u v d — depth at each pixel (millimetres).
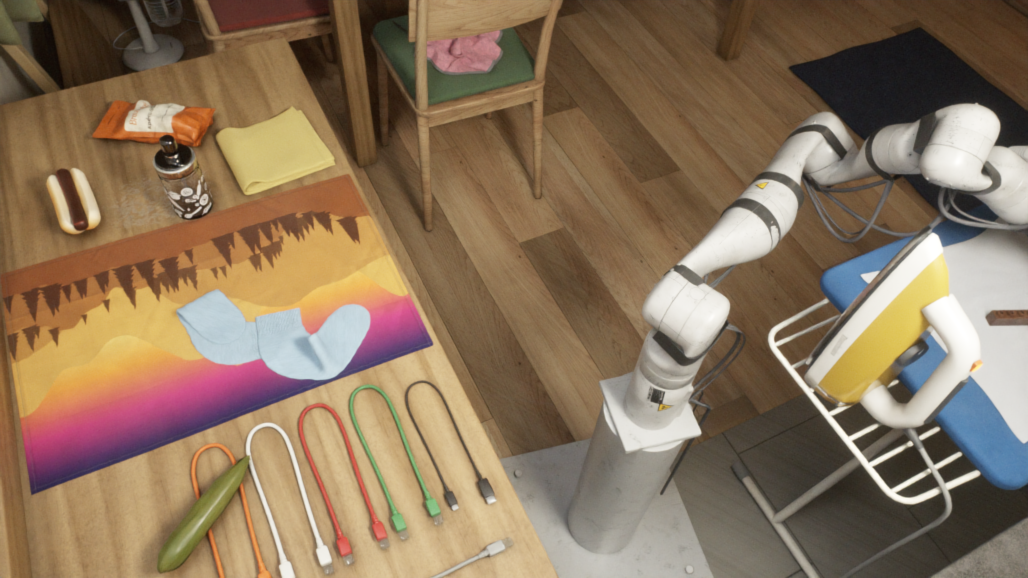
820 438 1922
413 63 2031
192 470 1002
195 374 1094
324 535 964
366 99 2228
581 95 2694
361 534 967
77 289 1174
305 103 1461
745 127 2632
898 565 1734
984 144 900
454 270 2194
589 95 2696
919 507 1821
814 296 2198
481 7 1710
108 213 1271
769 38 2961
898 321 866
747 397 1986
